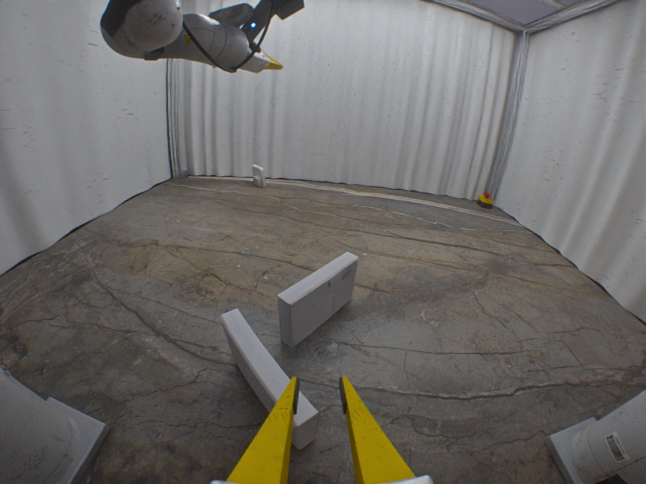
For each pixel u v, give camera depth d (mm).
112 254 475
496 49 863
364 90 1017
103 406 183
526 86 883
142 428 180
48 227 435
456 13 801
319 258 583
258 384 211
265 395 205
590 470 123
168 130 1050
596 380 251
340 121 1087
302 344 354
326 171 1224
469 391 280
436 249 679
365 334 384
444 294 492
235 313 270
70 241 485
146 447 163
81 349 237
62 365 203
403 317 425
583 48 517
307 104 1053
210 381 267
